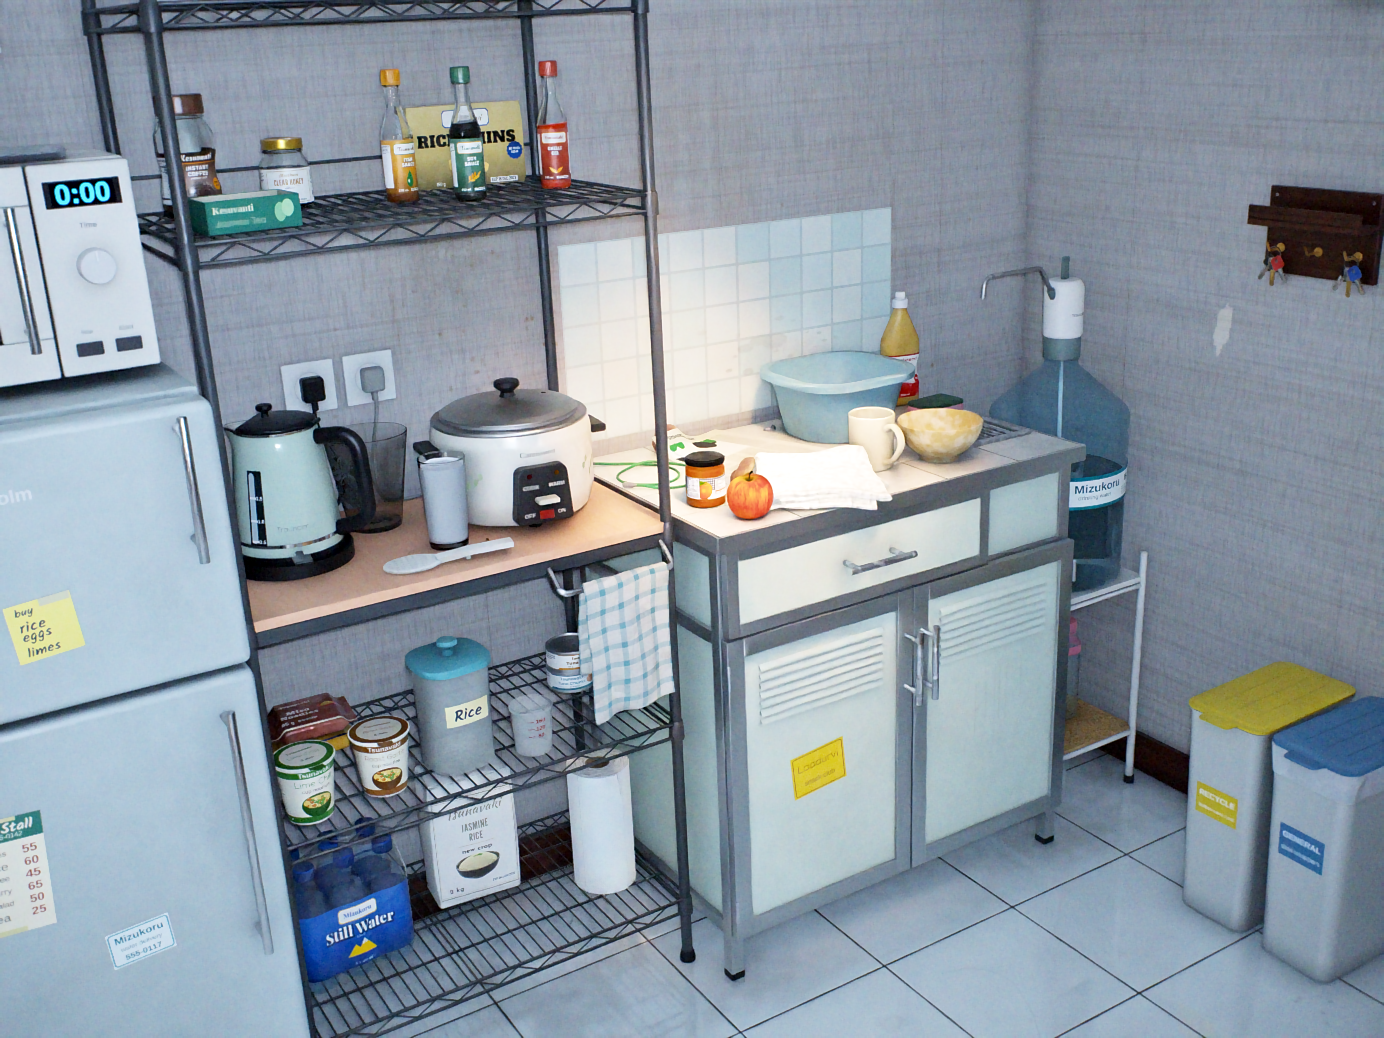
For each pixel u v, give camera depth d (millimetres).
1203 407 2750
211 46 2097
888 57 2745
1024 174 3007
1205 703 2481
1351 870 2324
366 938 2288
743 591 2230
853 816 2497
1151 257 2782
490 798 2208
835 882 2516
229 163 2152
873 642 2408
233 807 1784
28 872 1667
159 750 1714
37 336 1622
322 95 2199
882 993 2416
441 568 2096
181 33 2071
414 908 2479
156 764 1716
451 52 2289
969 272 2996
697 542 2226
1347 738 2344
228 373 2232
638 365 2625
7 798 1633
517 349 2487
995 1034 2309
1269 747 2405
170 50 2069
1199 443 2776
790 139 2674
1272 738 2403
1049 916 2601
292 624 1963
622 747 2669
